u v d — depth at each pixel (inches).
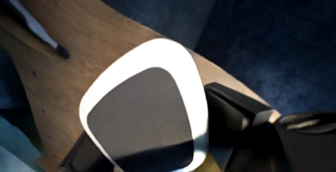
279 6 18.92
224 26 21.44
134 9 24.19
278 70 22.63
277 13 19.24
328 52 20.27
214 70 6.89
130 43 7.36
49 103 13.79
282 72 22.61
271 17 19.52
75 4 6.83
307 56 20.79
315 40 19.84
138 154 2.15
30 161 22.07
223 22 21.18
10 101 19.30
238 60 23.97
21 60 10.90
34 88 12.90
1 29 9.67
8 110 29.00
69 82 10.96
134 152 2.14
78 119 13.99
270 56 21.84
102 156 2.59
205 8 20.95
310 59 20.90
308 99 23.83
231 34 21.76
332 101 23.23
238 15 20.22
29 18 7.68
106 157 2.75
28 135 26.37
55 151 21.22
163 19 23.79
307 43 20.09
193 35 24.01
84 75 10.03
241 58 23.56
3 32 9.76
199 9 21.25
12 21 8.91
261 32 20.52
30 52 10.00
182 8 21.86
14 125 26.31
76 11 7.02
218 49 24.03
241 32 21.20
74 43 8.33
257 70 23.81
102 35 7.45
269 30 20.20
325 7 18.52
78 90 11.30
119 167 2.72
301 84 22.83
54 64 10.06
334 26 19.09
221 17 20.88
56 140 18.70
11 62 17.19
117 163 2.54
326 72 21.38
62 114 14.32
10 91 18.20
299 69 21.78
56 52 9.23
